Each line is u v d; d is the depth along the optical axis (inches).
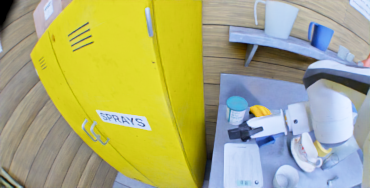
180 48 12.57
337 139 6.75
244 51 23.87
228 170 20.62
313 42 15.88
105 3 4.93
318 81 6.90
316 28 14.03
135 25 6.51
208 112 36.89
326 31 12.85
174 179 29.84
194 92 21.77
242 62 25.61
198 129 29.03
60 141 20.47
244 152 23.11
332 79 4.97
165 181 33.64
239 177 19.71
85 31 6.15
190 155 22.54
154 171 27.75
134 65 8.76
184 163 20.65
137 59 8.39
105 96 11.54
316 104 7.84
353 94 3.27
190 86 18.75
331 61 6.42
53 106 17.99
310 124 10.64
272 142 24.37
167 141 16.10
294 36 19.69
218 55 25.14
